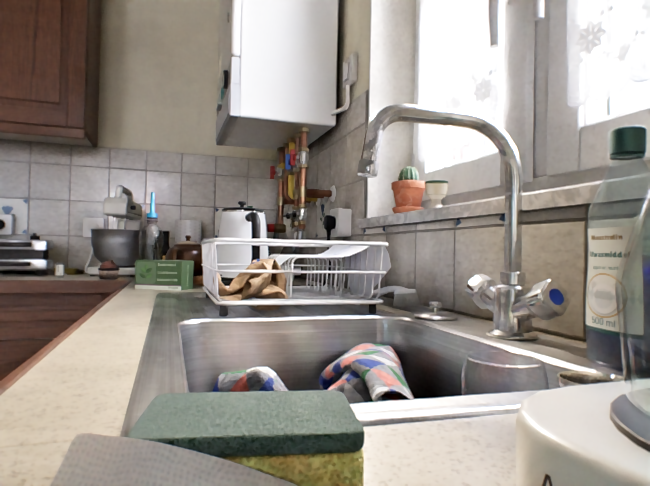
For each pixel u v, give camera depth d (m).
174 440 0.193
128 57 2.232
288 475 0.198
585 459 0.160
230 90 1.442
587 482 0.158
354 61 1.425
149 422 0.210
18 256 1.773
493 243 0.801
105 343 0.552
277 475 0.197
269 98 1.474
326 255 1.017
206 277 1.020
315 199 1.730
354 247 0.969
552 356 0.519
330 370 0.667
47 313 1.595
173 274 1.281
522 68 0.922
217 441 0.195
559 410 0.202
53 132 1.836
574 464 0.163
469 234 0.865
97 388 0.375
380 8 1.347
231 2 1.467
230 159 2.353
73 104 1.853
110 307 0.886
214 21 2.347
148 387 0.365
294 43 1.500
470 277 0.859
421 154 1.249
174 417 0.217
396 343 0.811
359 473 0.203
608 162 0.736
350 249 0.974
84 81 1.866
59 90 1.843
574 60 0.781
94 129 2.094
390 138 1.350
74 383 0.388
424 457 0.260
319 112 1.520
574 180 0.824
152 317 0.742
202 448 0.194
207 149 2.327
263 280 0.846
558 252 0.668
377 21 1.344
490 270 0.806
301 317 0.787
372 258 0.963
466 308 0.868
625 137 0.473
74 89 1.855
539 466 0.179
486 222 0.820
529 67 0.913
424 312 0.817
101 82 2.198
